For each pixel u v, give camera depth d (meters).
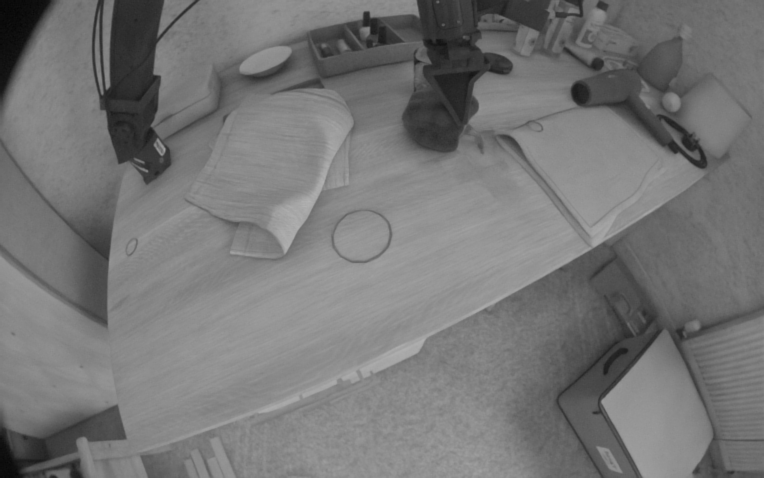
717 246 0.764
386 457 0.796
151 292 0.210
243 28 0.341
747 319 0.646
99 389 0.432
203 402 0.186
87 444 0.221
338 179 0.300
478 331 1.020
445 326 0.267
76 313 0.257
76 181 0.259
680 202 0.861
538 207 0.330
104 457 0.264
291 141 0.287
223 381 0.199
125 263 0.211
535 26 0.207
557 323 1.078
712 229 0.765
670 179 0.423
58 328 0.218
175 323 0.207
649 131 0.482
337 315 0.245
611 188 0.366
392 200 0.302
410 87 0.393
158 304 0.208
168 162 0.270
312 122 0.287
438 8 0.192
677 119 0.568
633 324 1.107
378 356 0.238
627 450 0.638
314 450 0.761
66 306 0.226
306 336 0.233
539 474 0.831
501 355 0.997
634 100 0.445
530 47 0.486
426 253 0.283
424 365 0.944
